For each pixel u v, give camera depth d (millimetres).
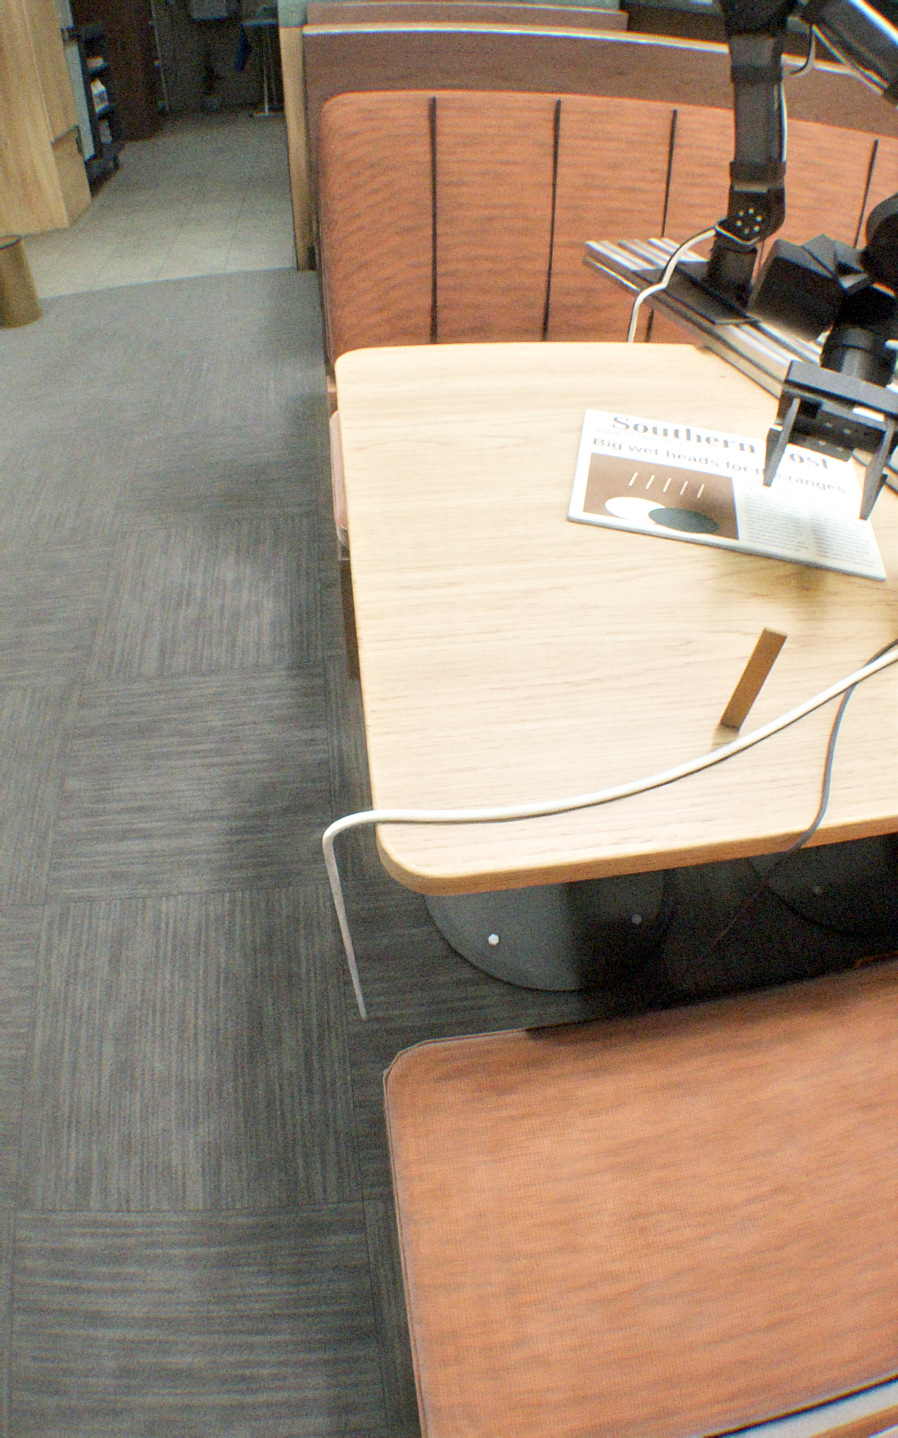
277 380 2310
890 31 581
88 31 3594
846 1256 510
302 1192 942
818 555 627
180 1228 902
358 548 630
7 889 1216
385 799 478
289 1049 1070
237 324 2607
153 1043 1067
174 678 1518
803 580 616
